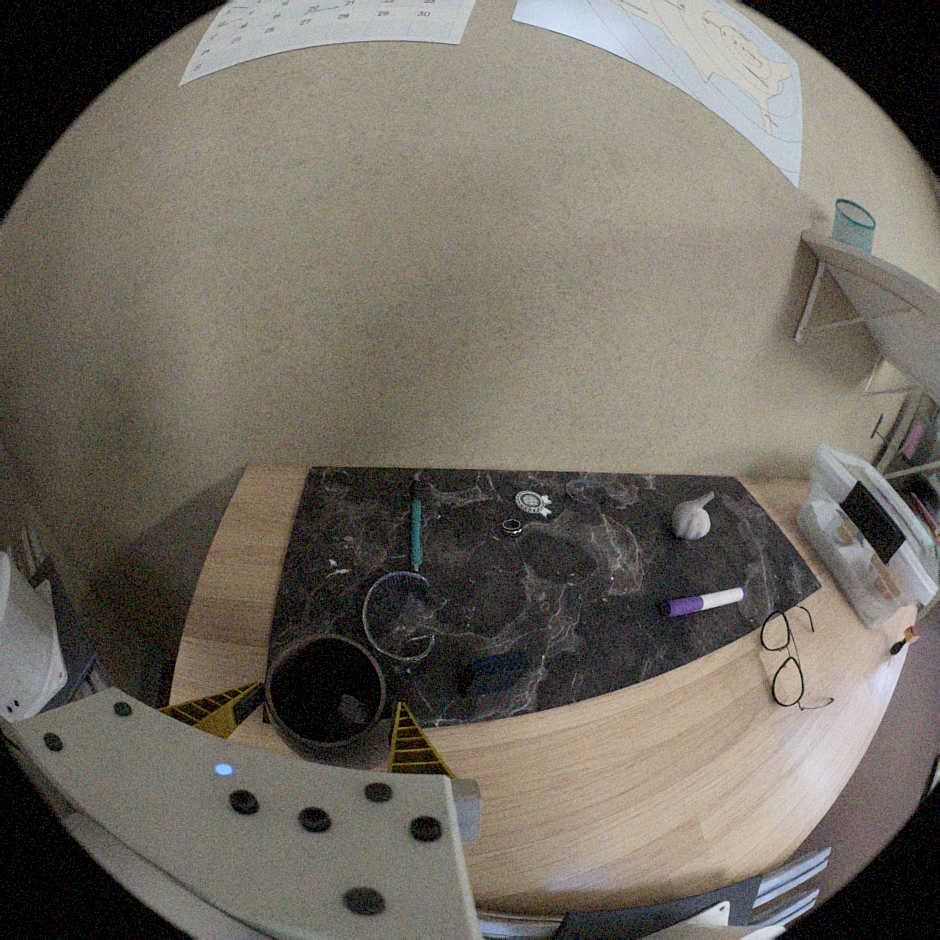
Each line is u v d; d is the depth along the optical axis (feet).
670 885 0.267
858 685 0.657
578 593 1.010
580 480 1.472
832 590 1.158
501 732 0.653
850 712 0.562
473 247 0.892
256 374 0.998
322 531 1.018
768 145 0.537
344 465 1.308
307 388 1.087
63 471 0.865
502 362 1.180
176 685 0.504
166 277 0.651
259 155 0.511
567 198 0.810
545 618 0.923
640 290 1.058
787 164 0.579
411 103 0.522
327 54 0.298
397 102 0.511
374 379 1.127
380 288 0.925
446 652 0.794
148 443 1.009
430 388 1.196
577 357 1.215
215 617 0.697
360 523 1.079
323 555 0.949
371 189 0.704
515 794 0.528
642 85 0.470
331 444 1.259
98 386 0.751
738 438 1.708
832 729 0.534
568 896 0.295
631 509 1.397
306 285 0.856
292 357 0.999
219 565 0.825
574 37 0.331
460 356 1.136
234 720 0.299
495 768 0.578
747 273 1.016
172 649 2.308
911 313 0.488
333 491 1.169
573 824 0.465
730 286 1.060
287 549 0.932
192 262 0.663
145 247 0.537
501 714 0.683
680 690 0.767
